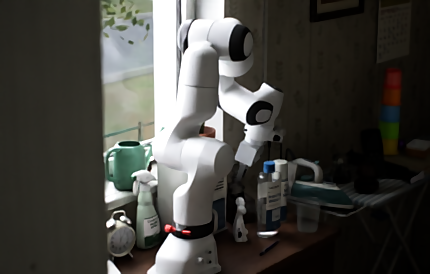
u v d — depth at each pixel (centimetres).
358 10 354.8
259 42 312.1
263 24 311.2
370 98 378.6
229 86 286.6
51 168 52.8
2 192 50.3
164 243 253.9
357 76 367.0
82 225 55.6
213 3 296.3
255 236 280.6
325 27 342.1
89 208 55.8
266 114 284.8
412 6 392.9
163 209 275.4
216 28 248.4
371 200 311.7
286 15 321.3
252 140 293.7
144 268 257.2
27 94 50.4
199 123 248.6
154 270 253.6
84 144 54.5
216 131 307.6
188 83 243.1
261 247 272.2
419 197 365.7
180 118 245.6
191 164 244.8
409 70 401.4
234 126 310.1
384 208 332.9
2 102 49.1
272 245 272.2
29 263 52.8
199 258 249.6
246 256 265.7
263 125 290.6
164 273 249.5
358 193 318.6
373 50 373.3
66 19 51.5
